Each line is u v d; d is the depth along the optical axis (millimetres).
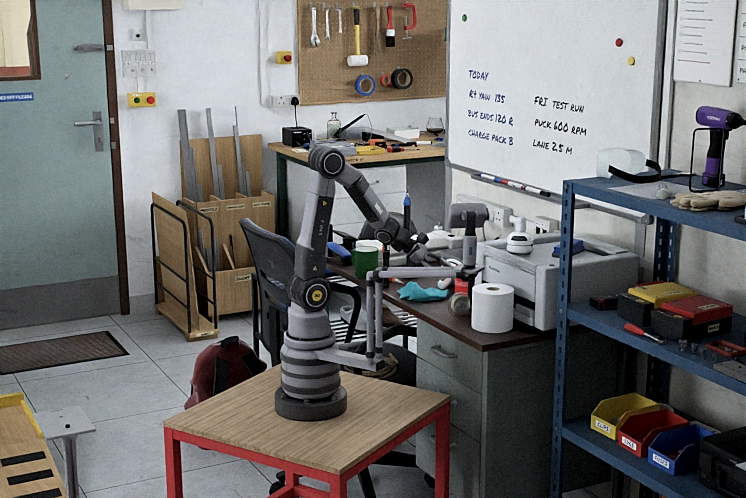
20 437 4044
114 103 5538
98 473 3982
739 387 2505
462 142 4137
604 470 3449
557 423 3154
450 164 4220
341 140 5656
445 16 6294
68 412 2143
